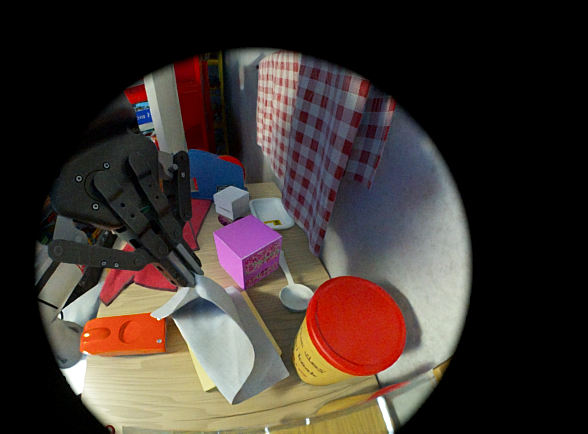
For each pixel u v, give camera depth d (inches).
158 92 14.29
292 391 8.07
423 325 5.61
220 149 74.09
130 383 8.02
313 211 8.37
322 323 5.42
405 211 5.97
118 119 2.89
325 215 7.15
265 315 10.84
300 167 8.18
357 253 9.55
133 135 3.88
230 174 17.70
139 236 4.24
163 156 4.96
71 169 2.82
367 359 4.60
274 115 9.91
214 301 5.79
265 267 11.87
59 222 2.91
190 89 27.29
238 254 9.93
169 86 18.21
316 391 8.00
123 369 8.47
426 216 5.08
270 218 16.82
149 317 9.48
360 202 8.56
